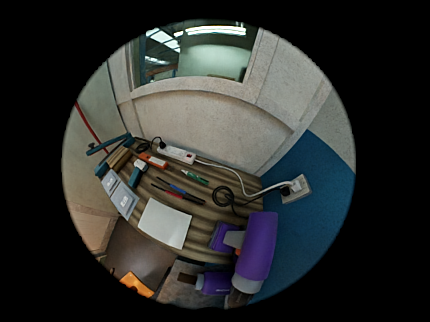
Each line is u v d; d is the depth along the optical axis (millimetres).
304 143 150
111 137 331
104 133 244
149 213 203
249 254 50
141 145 428
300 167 164
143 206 217
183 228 204
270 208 255
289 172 218
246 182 388
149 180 296
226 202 304
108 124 252
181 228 202
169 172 347
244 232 105
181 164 391
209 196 311
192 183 336
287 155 248
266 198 314
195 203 282
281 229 140
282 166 271
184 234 190
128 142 370
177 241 166
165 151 386
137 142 441
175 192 294
